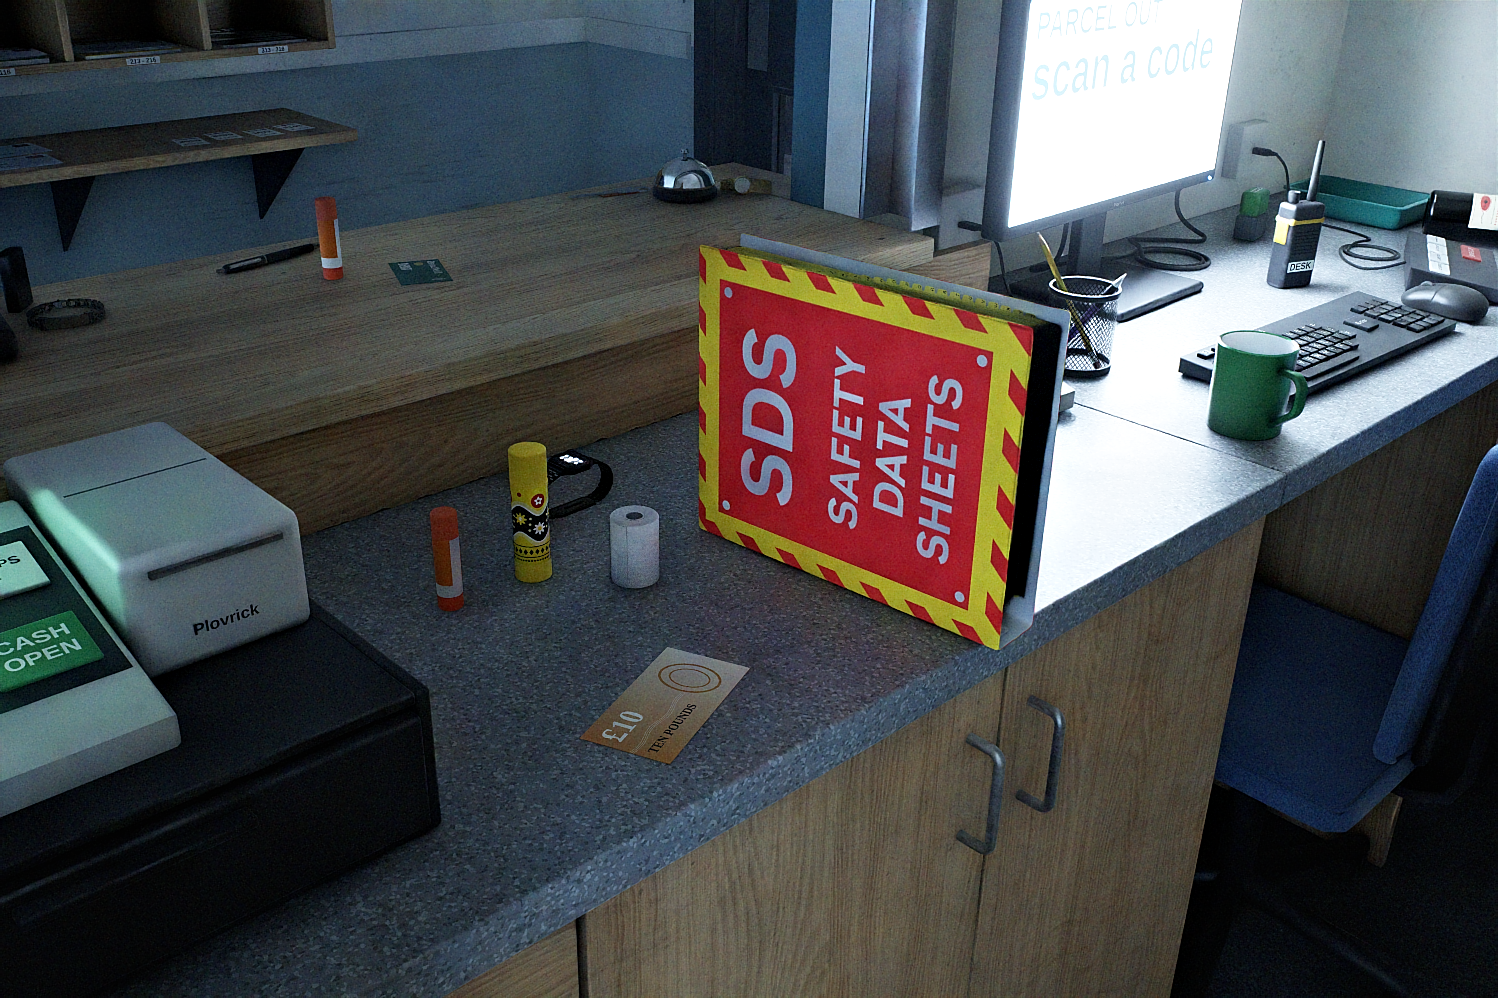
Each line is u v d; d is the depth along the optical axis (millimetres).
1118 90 1786
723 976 1015
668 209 1769
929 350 1014
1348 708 1800
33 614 795
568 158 4127
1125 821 1438
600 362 1387
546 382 1348
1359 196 2421
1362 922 2104
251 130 3205
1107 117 1787
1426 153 2448
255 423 1135
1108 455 1414
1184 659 1407
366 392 1198
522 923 814
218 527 822
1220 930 1929
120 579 784
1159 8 1794
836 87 1719
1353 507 2077
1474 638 1481
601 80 4043
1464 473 1943
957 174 1862
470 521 1250
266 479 1173
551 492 1308
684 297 1434
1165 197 2253
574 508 1271
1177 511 1298
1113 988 1572
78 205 3066
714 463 1202
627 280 1484
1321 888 2171
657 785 908
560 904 832
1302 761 1695
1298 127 2491
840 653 1060
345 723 785
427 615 1099
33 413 1118
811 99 1755
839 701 1001
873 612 1117
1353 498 2073
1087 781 1342
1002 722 1184
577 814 880
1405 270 2017
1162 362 1672
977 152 1877
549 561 1154
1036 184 1719
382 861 836
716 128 3757
